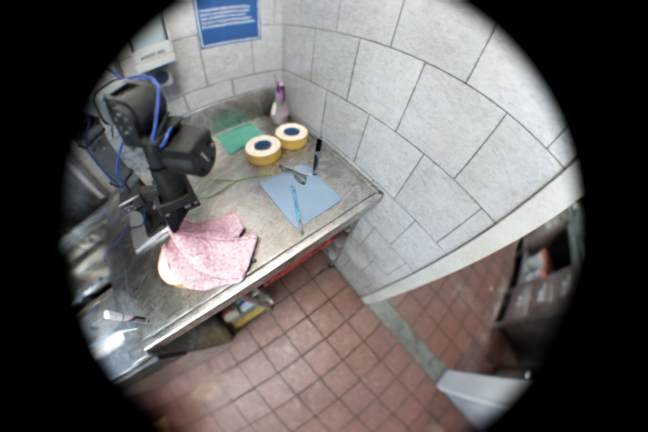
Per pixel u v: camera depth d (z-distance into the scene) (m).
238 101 0.653
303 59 0.546
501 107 0.218
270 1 0.391
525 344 0.895
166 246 0.380
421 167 0.450
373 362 1.061
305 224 0.532
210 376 0.874
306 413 0.841
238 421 0.745
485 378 0.673
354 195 0.610
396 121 0.435
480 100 0.244
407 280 0.725
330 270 1.385
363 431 0.788
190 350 0.473
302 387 0.936
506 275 1.521
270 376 0.949
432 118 0.352
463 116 0.291
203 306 0.371
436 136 0.369
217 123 0.667
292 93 0.718
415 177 0.483
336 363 1.043
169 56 0.313
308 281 1.323
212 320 0.822
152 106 0.151
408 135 0.430
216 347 0.693
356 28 0.338
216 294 0.398
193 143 0.197
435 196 0.457
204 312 0.365
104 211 0.448
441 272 0.543
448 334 1.183
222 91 0.589
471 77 0.232
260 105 0.737
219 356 0.959
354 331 1.169
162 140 0.187
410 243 0.630
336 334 1.148
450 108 0.304
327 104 0.600
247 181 0.589
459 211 0.412
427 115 0.357
